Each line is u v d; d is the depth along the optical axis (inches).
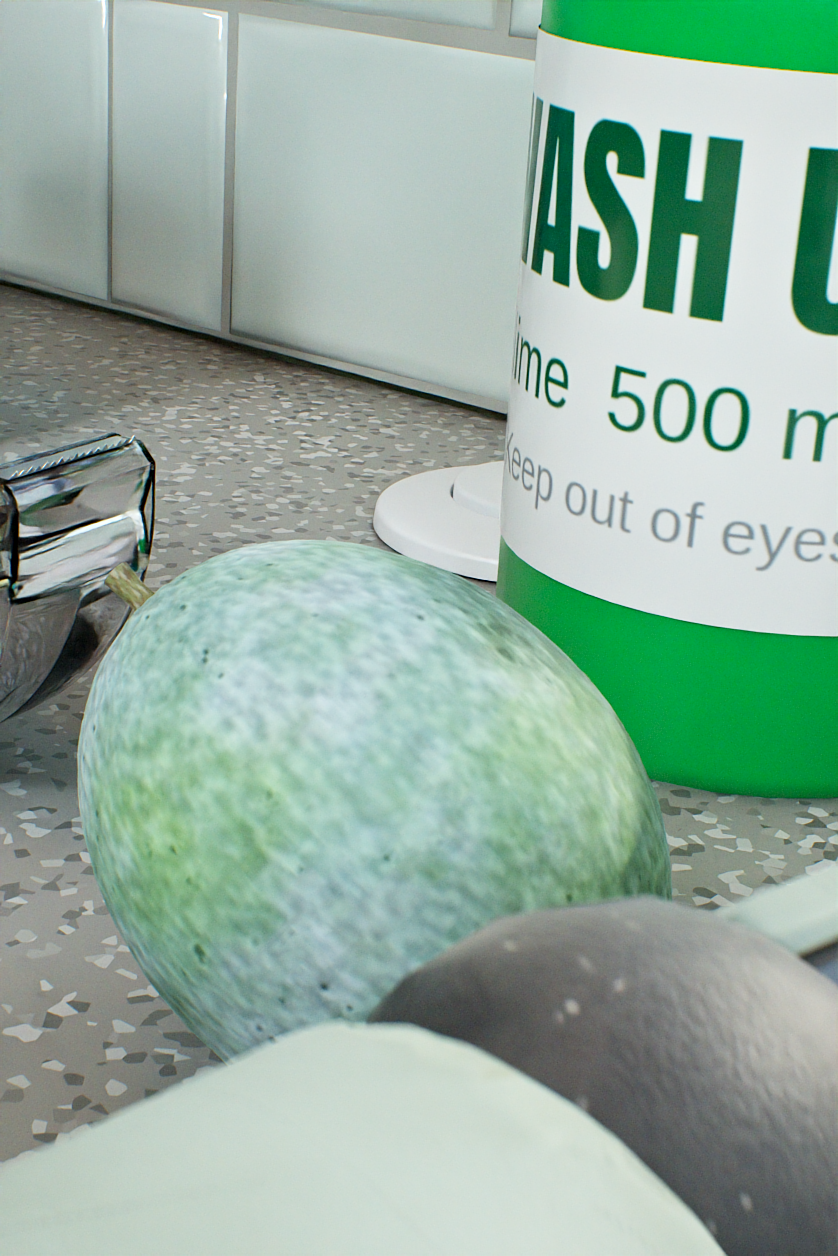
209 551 13.94
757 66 9.47
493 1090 1.99
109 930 9.14
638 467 10.35
